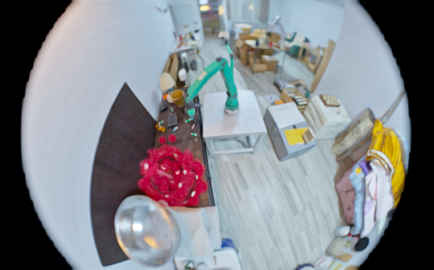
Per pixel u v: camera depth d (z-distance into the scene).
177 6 2.413
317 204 1.027
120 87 0.686
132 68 0.841
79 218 0.165
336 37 1.157
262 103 1.978
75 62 0.216
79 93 0.303
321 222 0.865
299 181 1.255
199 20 3.225
